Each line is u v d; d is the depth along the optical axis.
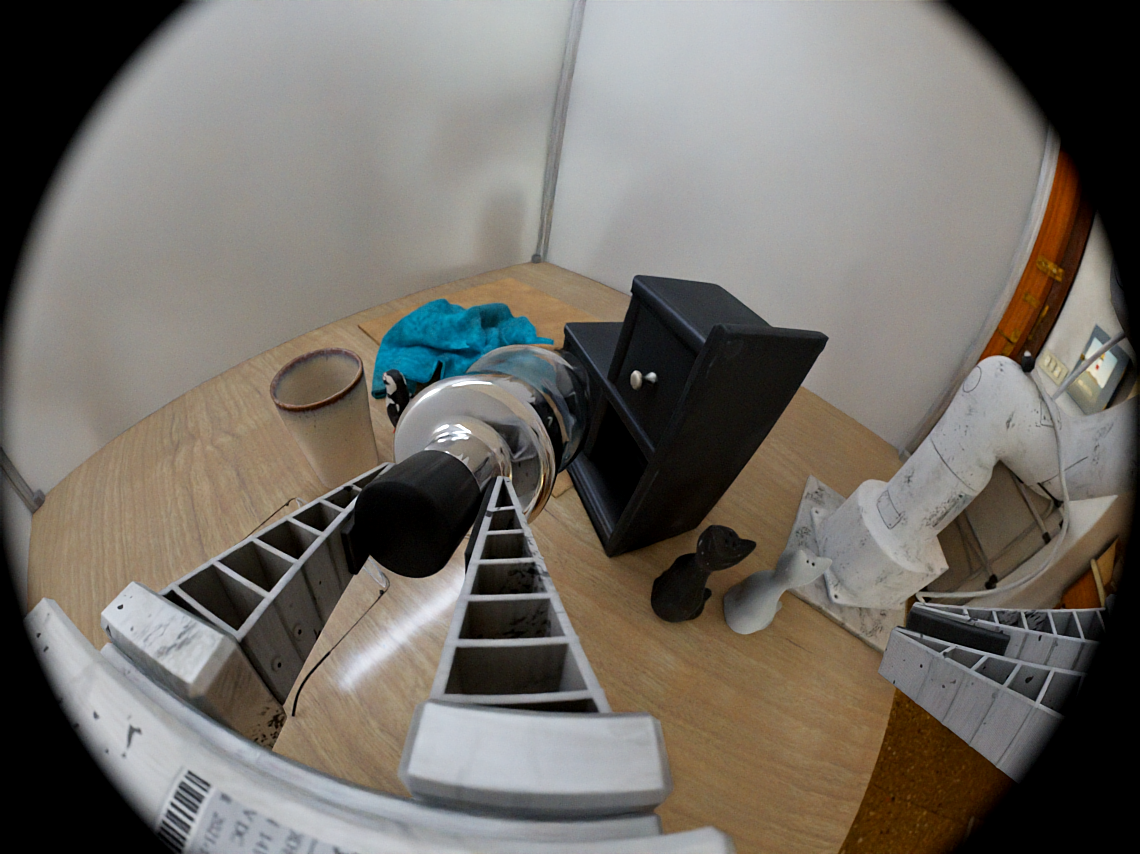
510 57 0.474
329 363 0.310
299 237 0.432
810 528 0.369
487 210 0.688
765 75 0.379
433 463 0.075
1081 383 0.379
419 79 0.401
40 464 0.157
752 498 0.405
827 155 0.400
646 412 0.276
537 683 0.050
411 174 0.515
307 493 0.322
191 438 0.332
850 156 0.376
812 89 0.347
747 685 0.246
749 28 0.334
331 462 0.295
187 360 0.368
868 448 0.521
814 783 0.173
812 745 0.200
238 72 0.196
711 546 0.229
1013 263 0.250
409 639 0.246
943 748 0.550
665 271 0.712
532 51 0.491
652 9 0.396
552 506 0.363
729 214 0.568
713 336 0.176
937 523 0.228
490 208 0.691
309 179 0.388
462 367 0.495
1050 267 0.464
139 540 0.218
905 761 0.569
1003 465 0.774
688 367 0.225
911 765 0.549
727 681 0.249
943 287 0.369
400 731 0.193
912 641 0.051
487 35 0.411
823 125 0.375
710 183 0.558
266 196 0.351
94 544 0.183
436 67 0.403
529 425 0.101
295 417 0.248
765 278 0.587
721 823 0.158
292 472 0.335
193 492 0.283
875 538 0.272
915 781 0.495
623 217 0.706
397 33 0.315
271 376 0.441
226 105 0.217
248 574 0.052
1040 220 0.171
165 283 0.288
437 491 0.068
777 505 0.401
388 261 0.587
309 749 0.162
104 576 0.170
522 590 0.067
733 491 0.409
